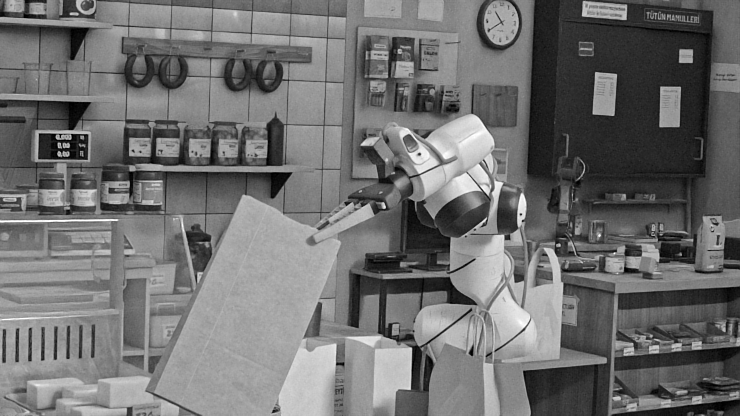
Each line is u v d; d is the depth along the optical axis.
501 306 3.246
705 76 8.357
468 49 7.678
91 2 6.369
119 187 4.328
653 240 8.114
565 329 6.034
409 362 2.861
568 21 7.789
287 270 2.506
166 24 6.758
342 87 7.287
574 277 5.970
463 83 7.679
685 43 8.260
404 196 2.603
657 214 8.487
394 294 7.555
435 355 3.295
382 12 7.377
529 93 7.916
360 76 7.326
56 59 6.490
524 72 7.887
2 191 4.146
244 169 6.784
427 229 7.425
